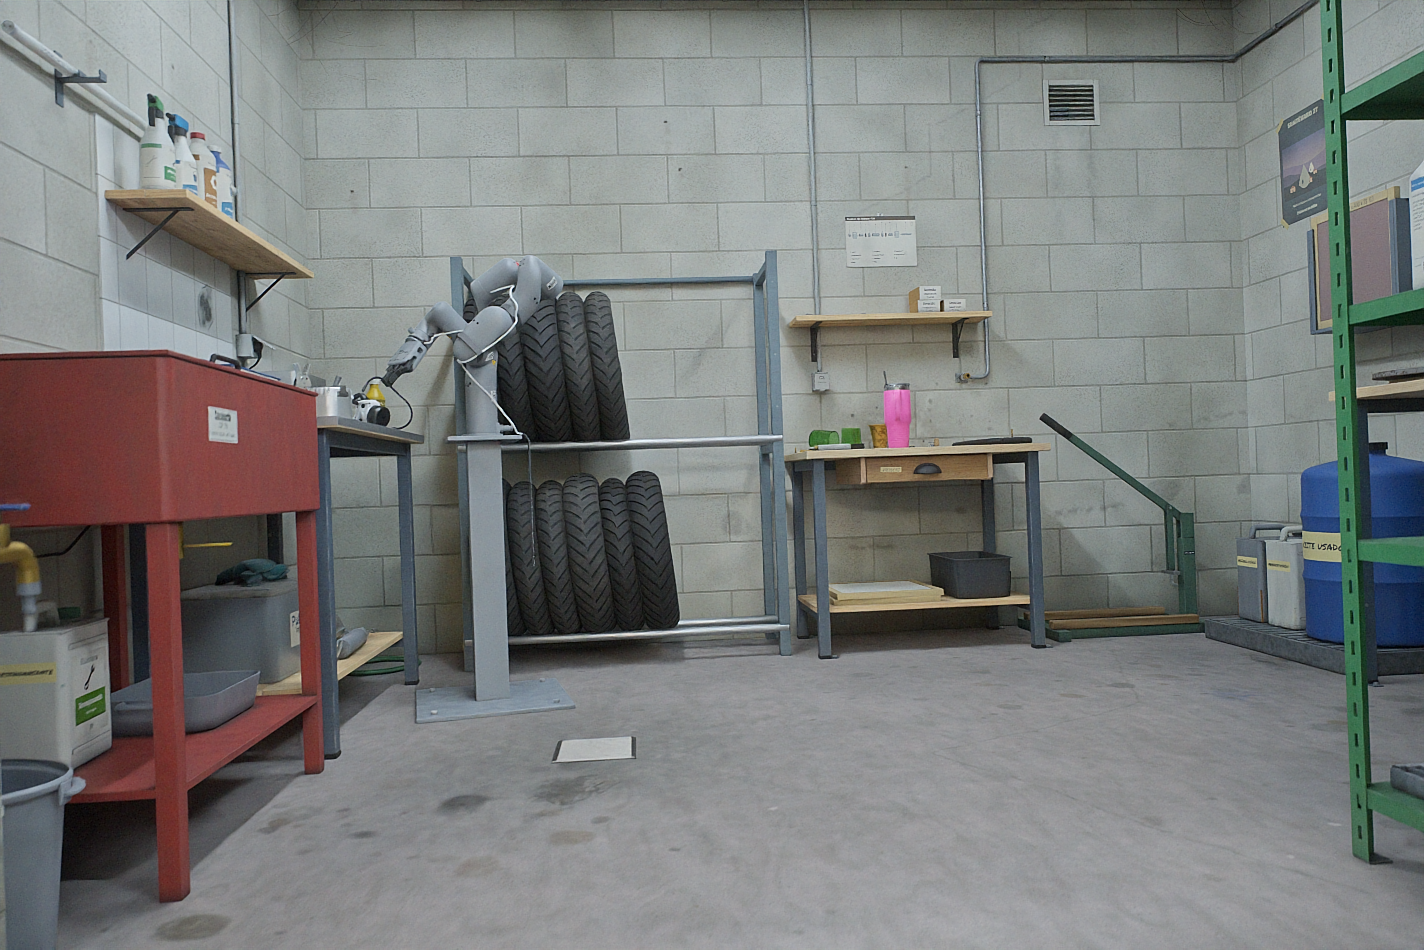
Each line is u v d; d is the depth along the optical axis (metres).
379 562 4.117
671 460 4.209
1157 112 4.375
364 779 2.354
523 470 4.163
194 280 3.006
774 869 1.721
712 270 4.226
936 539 4.292
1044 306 4.333
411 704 3.168
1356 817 1.676
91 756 1.876
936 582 4.094
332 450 3.477
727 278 4.197
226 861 1.854
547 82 4.179
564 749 2.544
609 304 3.715
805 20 4.242
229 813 2.137
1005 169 4.323
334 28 4.116
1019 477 4.320
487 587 3.129
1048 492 4.329
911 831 1.880
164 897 1.674
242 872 1.797
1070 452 4.338
